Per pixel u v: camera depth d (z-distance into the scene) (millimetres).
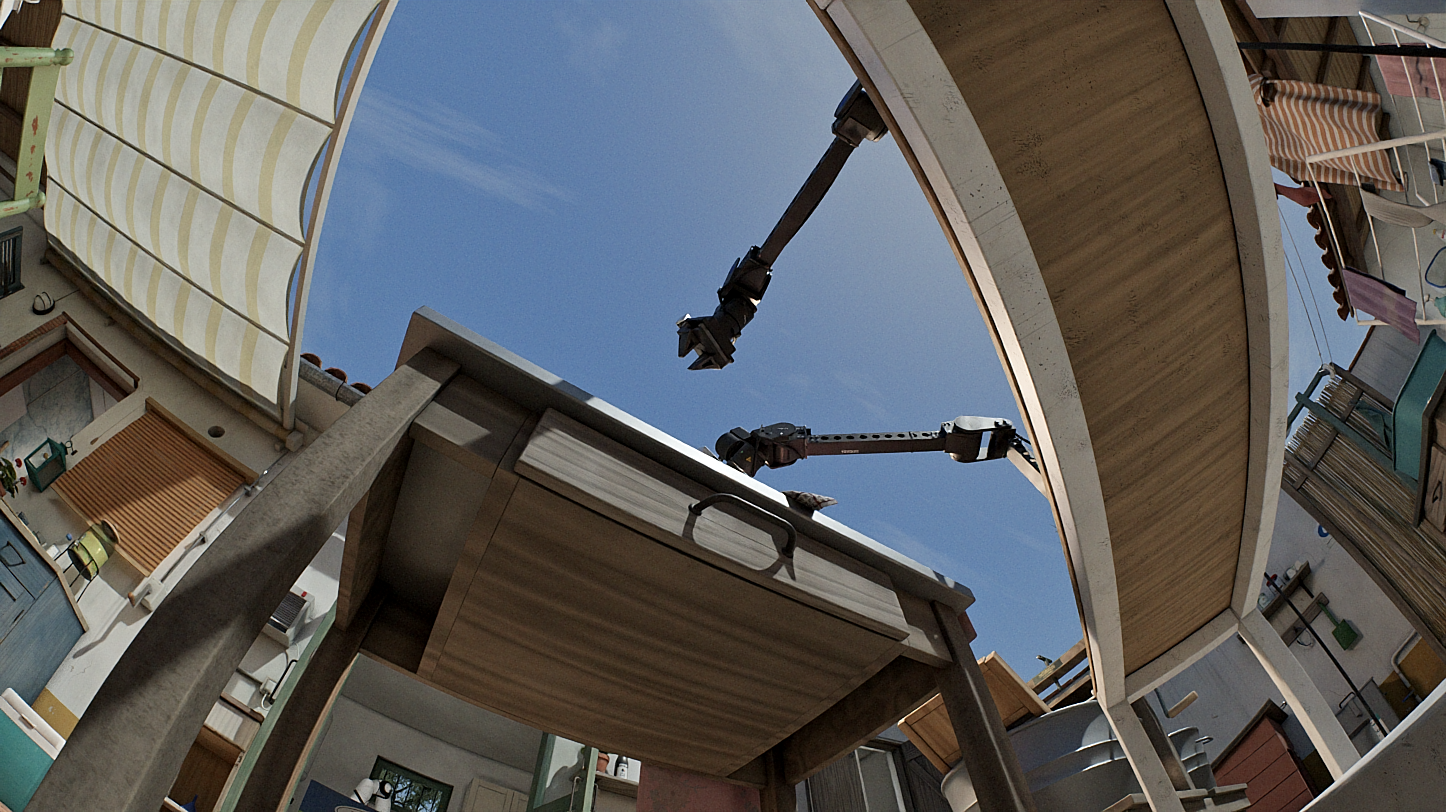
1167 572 529
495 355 554
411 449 604
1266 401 371
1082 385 395
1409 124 1153
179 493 1798
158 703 150
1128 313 362
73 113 1215
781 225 926
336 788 3287
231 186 1686
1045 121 292
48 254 1644
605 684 657
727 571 556
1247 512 477
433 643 621
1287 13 962
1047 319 328
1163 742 948
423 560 704
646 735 729
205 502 1883
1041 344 337
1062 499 428
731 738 736
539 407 584
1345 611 1486
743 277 1009
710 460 645
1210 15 200
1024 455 954
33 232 1639
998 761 510
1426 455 600
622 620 589
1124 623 574
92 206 1587
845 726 802
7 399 1326
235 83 1426
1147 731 1010
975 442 1021
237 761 1068
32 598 721
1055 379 351
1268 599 1975
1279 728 1398
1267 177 257
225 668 211
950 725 1017
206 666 187
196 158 1567
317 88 1489
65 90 1081
